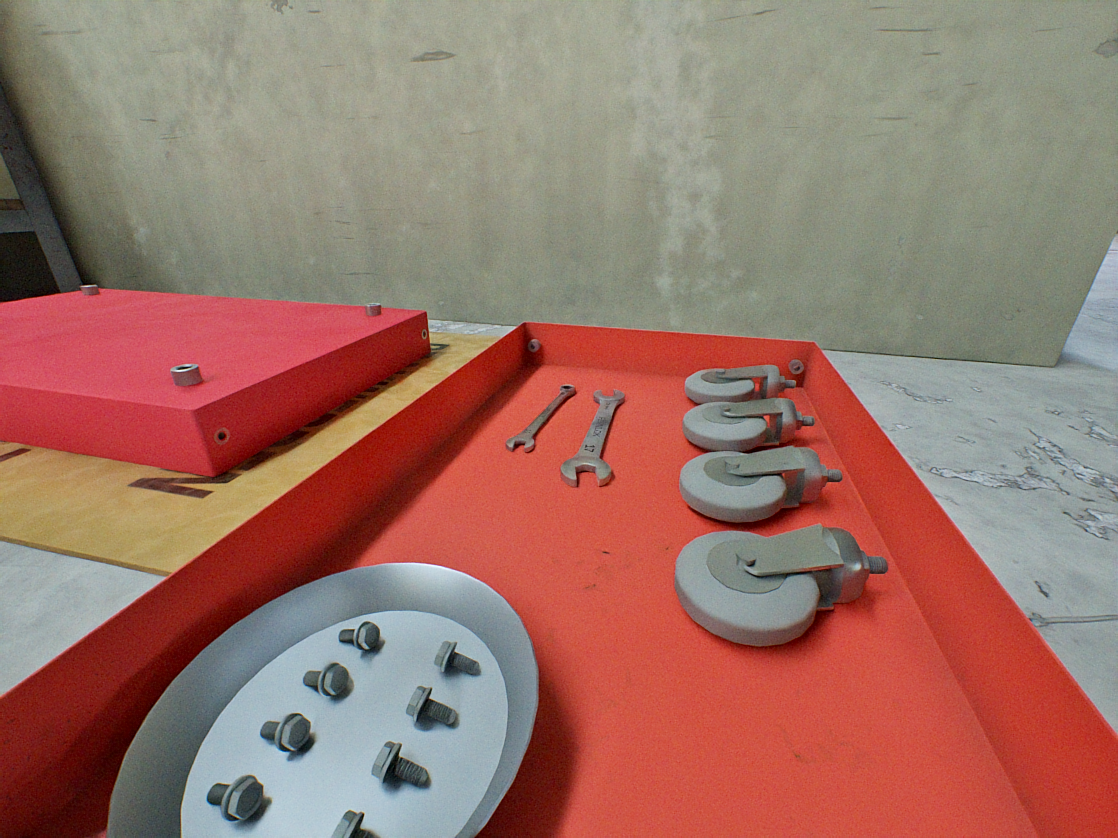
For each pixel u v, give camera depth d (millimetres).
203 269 1003
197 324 603
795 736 211
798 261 705
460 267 849
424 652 234
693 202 711
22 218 979
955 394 583
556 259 798
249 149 866
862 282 694
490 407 534
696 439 435
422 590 255
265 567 268
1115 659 250
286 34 769
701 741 209
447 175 791
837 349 739
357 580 253
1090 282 625
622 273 779
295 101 809
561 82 694
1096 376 644
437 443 448
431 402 428
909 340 708
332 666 214
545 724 216
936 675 239
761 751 206
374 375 581
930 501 279
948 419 518
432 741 196
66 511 350
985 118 589
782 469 345
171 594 218
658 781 195
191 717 194
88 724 191
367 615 252
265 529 265
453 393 468
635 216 739
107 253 1056
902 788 193
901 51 585
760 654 249
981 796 191
